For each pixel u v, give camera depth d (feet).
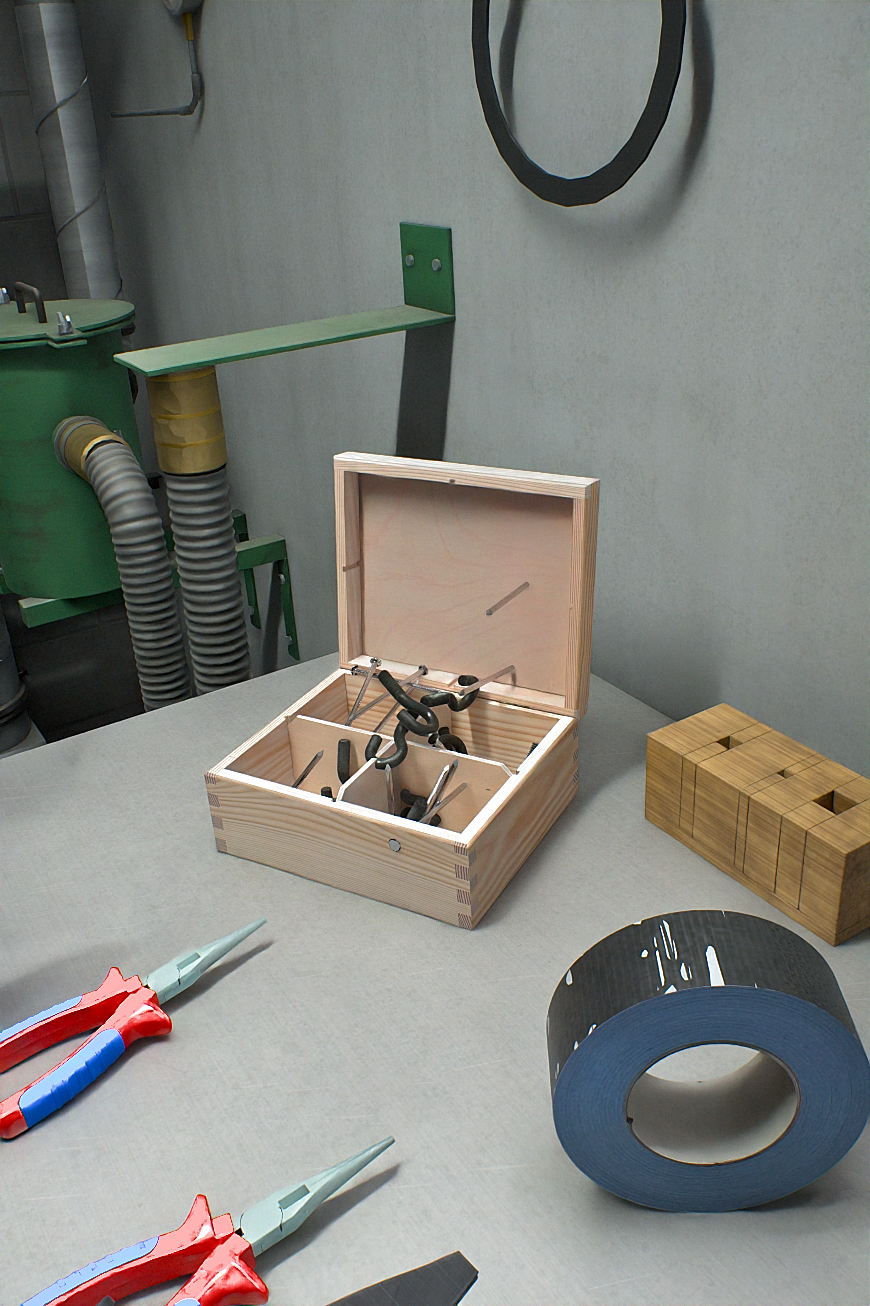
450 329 3.737
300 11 3.971
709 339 2.783
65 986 2.381
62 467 4.712
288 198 4.442
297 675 3.577
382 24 3.573
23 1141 2.028
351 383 4.431
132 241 6.101
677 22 2.455
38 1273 1.795
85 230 5.348
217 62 4.634
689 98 2.620
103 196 5.369
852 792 2.428
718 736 2.661
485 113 3.100
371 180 3.890
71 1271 1.795
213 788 2.684
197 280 5.474
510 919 2.490
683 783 2.624
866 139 2.268
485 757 2.969
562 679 2.862
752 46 2.433
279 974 2.378
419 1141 1.982
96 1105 2.093
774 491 2.743
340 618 3.062
